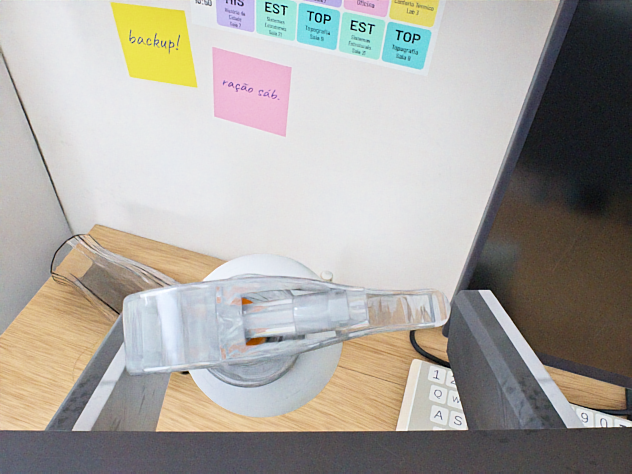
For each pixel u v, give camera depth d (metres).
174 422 0.543
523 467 0.066
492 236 0.307
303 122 0.513
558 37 0.224
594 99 0.236
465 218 0.530
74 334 0.610
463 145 0.475
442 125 0.468
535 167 0.268
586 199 0.272
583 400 0.575
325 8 0.428
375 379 0.585
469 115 0.453
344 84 0.471
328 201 0.573
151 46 0.507
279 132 0.530
